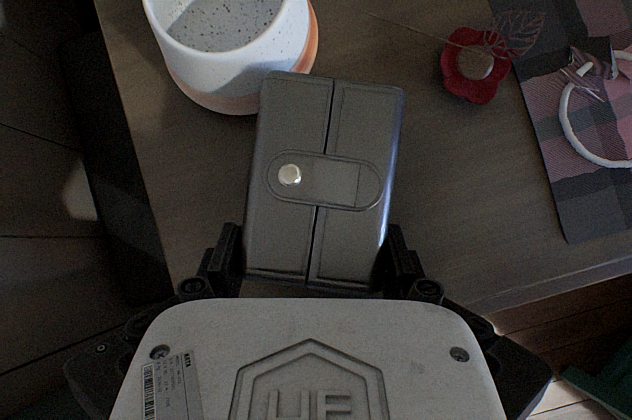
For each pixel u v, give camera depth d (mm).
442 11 255
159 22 212
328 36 256
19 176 574
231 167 255
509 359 143
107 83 709
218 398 102
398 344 118
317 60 256
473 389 108
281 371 110
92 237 712
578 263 248
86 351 142
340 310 129
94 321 646
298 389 106
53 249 601
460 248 250
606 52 242
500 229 250
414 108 253
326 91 184
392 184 185
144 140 257
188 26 250
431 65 254
